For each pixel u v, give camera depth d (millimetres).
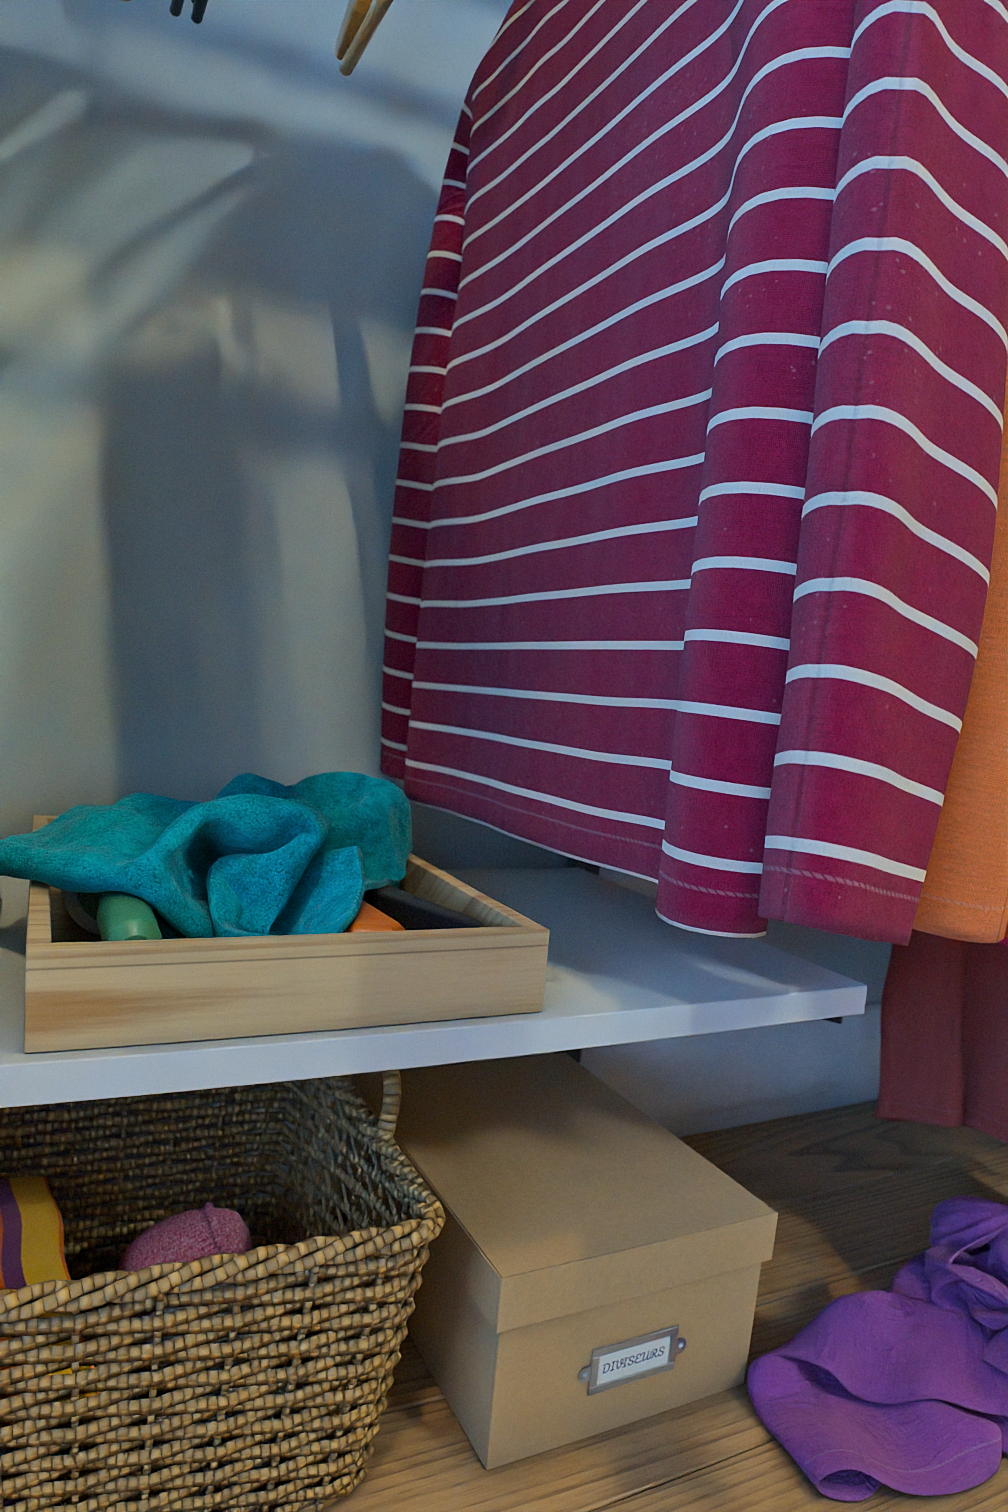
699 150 449
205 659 744
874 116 318
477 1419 553
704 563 387
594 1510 518
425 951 454
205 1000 409
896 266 315
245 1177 714
